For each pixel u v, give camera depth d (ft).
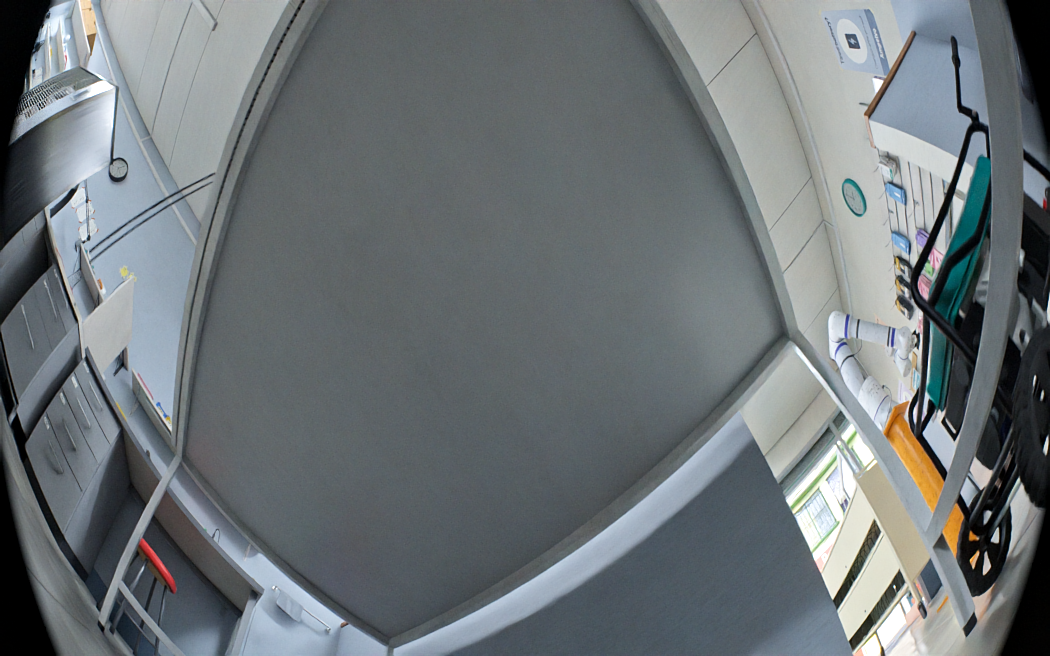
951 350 0.758
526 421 2.674
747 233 2.179
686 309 2.379
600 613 2.783
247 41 6.212
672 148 1.980
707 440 2.713
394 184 2.014
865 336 5.001
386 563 3.399
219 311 2.246
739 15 6.613
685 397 2.660
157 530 3.585
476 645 3.572
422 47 1.730
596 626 2.723
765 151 7.942
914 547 3.313
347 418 2.640
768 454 12.037
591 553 3.290
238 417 2.658
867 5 2.786
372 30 1.660
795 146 7.824
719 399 2.692
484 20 1.695
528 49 1.768
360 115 1.844
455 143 1.949
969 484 3.057
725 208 2.116
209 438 2.787
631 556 2.923
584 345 2.453
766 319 2.434
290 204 1.999
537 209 2.110
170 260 6.406
